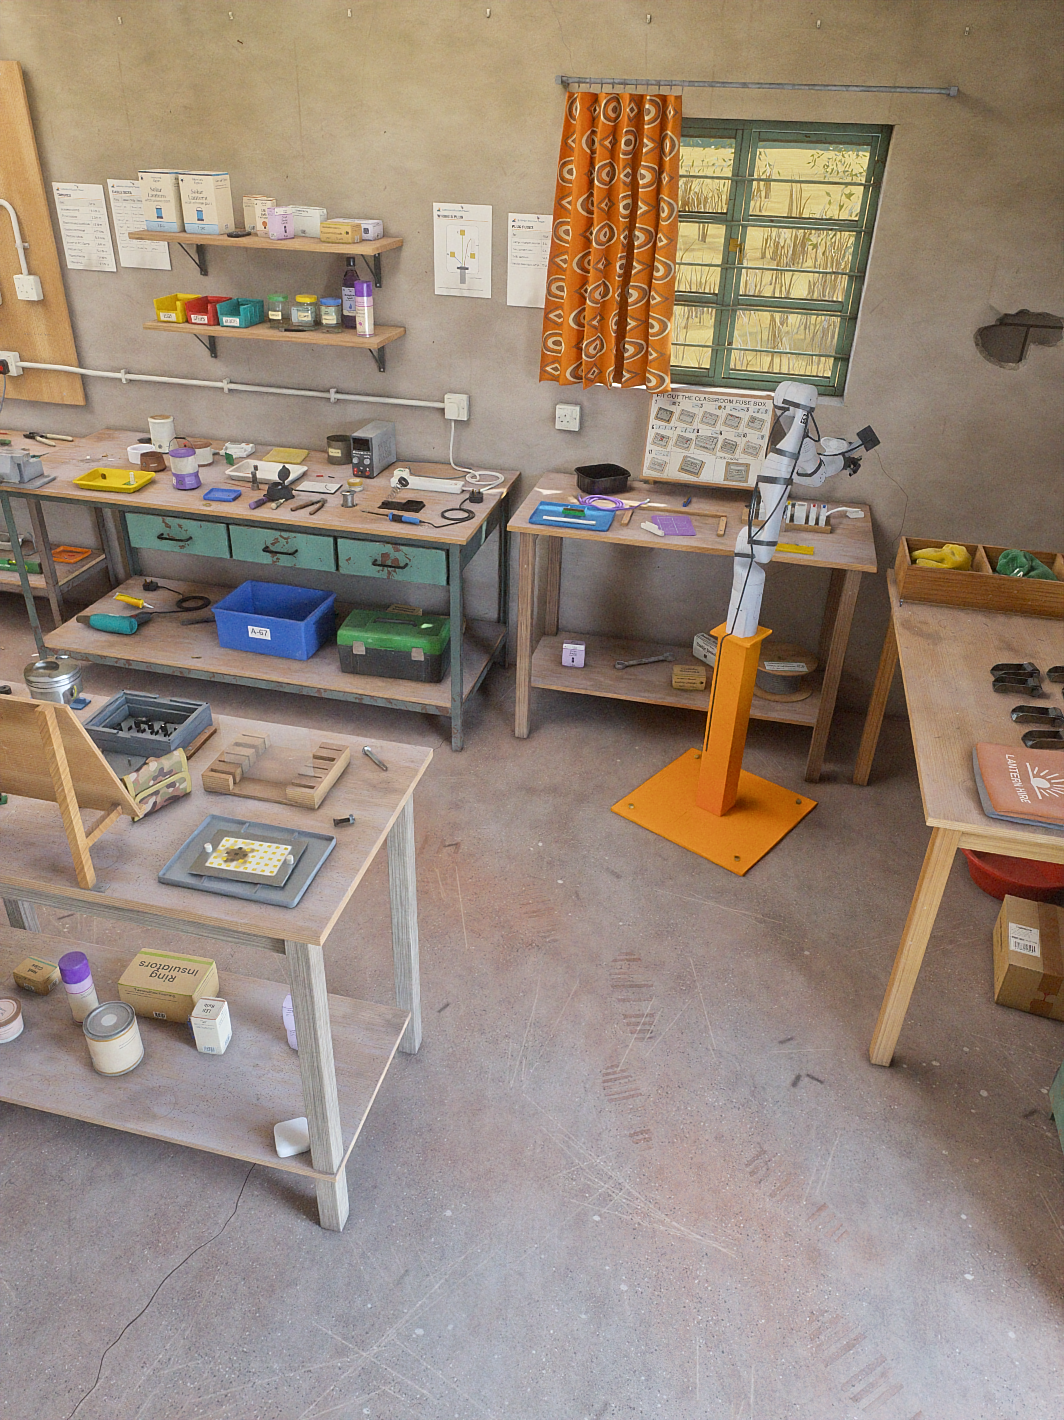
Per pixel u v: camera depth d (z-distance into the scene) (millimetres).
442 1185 2262
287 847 1857
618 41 3164
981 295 3274
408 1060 2554
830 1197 2264
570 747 3818
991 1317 2048
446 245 3579
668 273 3354
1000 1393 1926
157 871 1811
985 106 3029
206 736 2173
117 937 2894
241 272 3802
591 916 3024
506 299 3626
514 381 3764
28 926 2695
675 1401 1899
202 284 3860
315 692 3788
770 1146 2372
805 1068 2568
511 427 3854
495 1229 2177
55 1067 2262
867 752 3582
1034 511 3564
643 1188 2271
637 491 3731
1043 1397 1922
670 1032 2655
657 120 3165
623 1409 1884
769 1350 1982
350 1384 1908
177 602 4322
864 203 3345
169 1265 2091
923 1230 2204
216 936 1799
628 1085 2507
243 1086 2234
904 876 3226
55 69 3598
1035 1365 1971
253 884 1783
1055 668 2709
